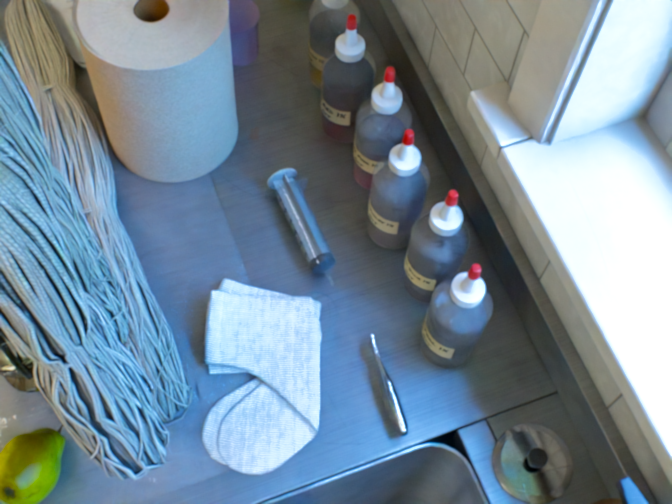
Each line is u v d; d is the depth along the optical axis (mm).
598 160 802
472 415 904
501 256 952
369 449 885
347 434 891
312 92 1089
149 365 863
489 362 932
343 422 897
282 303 935
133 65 840
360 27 1140
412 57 1042
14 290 424
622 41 694
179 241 987
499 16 812
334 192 1023
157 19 911
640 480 819
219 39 867
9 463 795
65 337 483
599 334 729
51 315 450
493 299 966
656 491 803
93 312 599
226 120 985
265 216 1005
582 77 720
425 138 1062
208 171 1026
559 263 761
